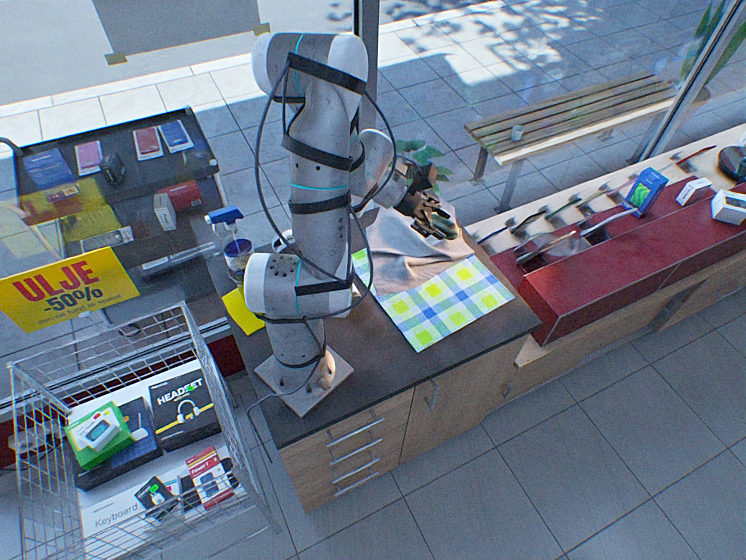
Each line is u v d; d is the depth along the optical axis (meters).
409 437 1.691
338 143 0.806
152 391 1.588
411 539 1.844
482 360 1.432
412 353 1.301
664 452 2.070
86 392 1.803
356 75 0.783
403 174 1.307
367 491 1.942
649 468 2.028
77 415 1.625
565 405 2.185
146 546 1.395
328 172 0.815
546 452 2.056
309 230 0.855
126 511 1.416
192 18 1.058
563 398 2.205
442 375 1.368
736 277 2.228
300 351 1.051
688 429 2.134
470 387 1.581
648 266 1.625
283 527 1.856
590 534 1.871
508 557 1.816
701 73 2.121
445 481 1.975
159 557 1.785
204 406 1.562
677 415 2.171
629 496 1.958
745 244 1.890
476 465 2.016
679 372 2.301
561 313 1.501
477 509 1.914
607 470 2.018
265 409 1.196
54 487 1.919
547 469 2.014
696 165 2.251
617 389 2.240
